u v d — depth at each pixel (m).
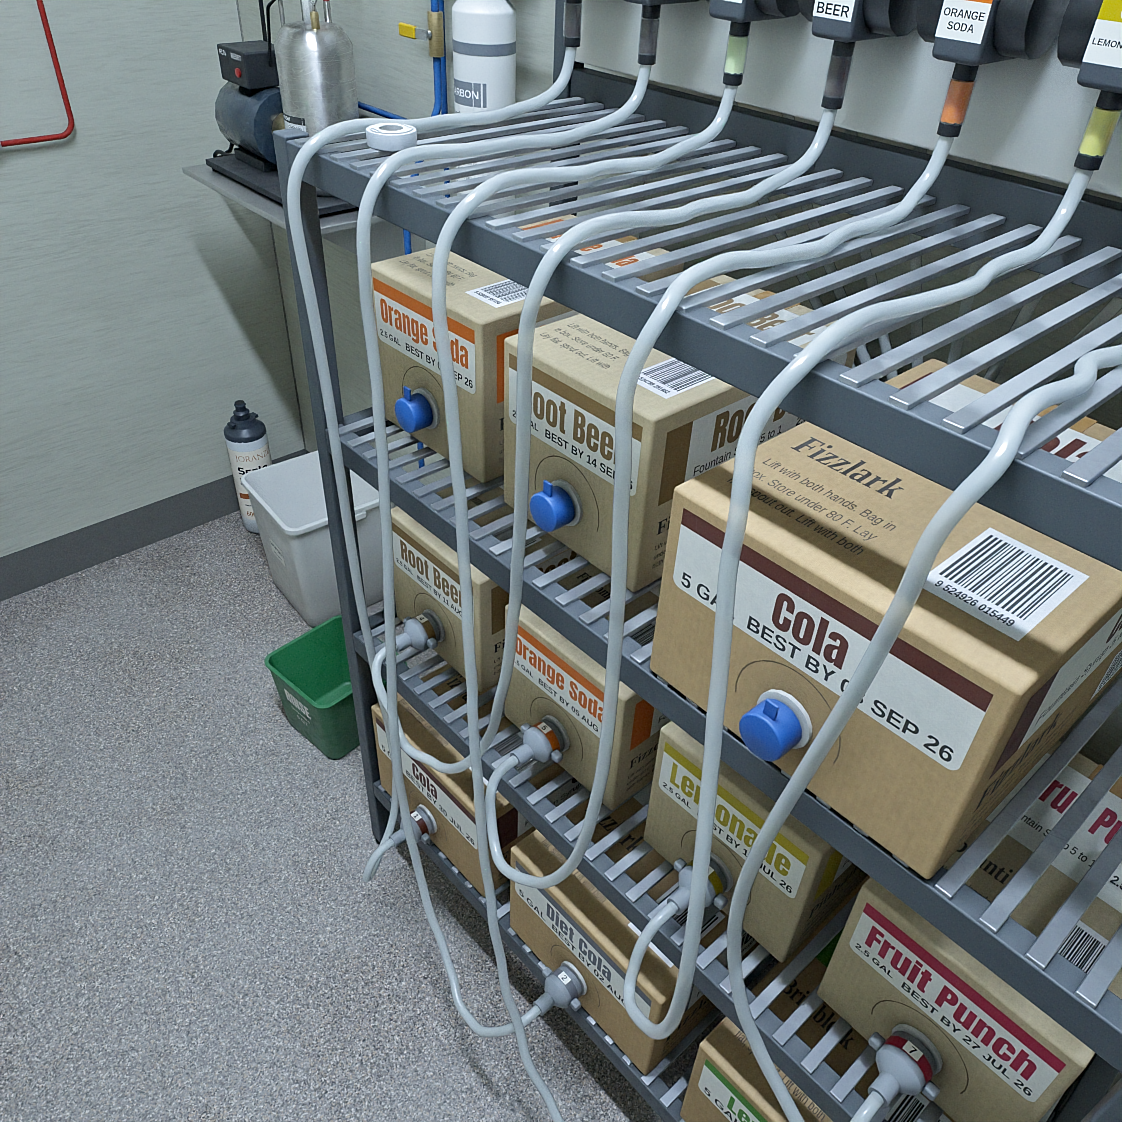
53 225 1.942
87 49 1.832
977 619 0.620
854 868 1.029
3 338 1.981
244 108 1.729
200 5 1.929
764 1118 1.046
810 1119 1.035
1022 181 0.843
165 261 2.134
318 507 2.344
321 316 1.108
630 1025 1.226
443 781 1.389
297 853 1.739
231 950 1.583
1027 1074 0.793
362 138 1.037
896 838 0.699
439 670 1.570
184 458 2.411
